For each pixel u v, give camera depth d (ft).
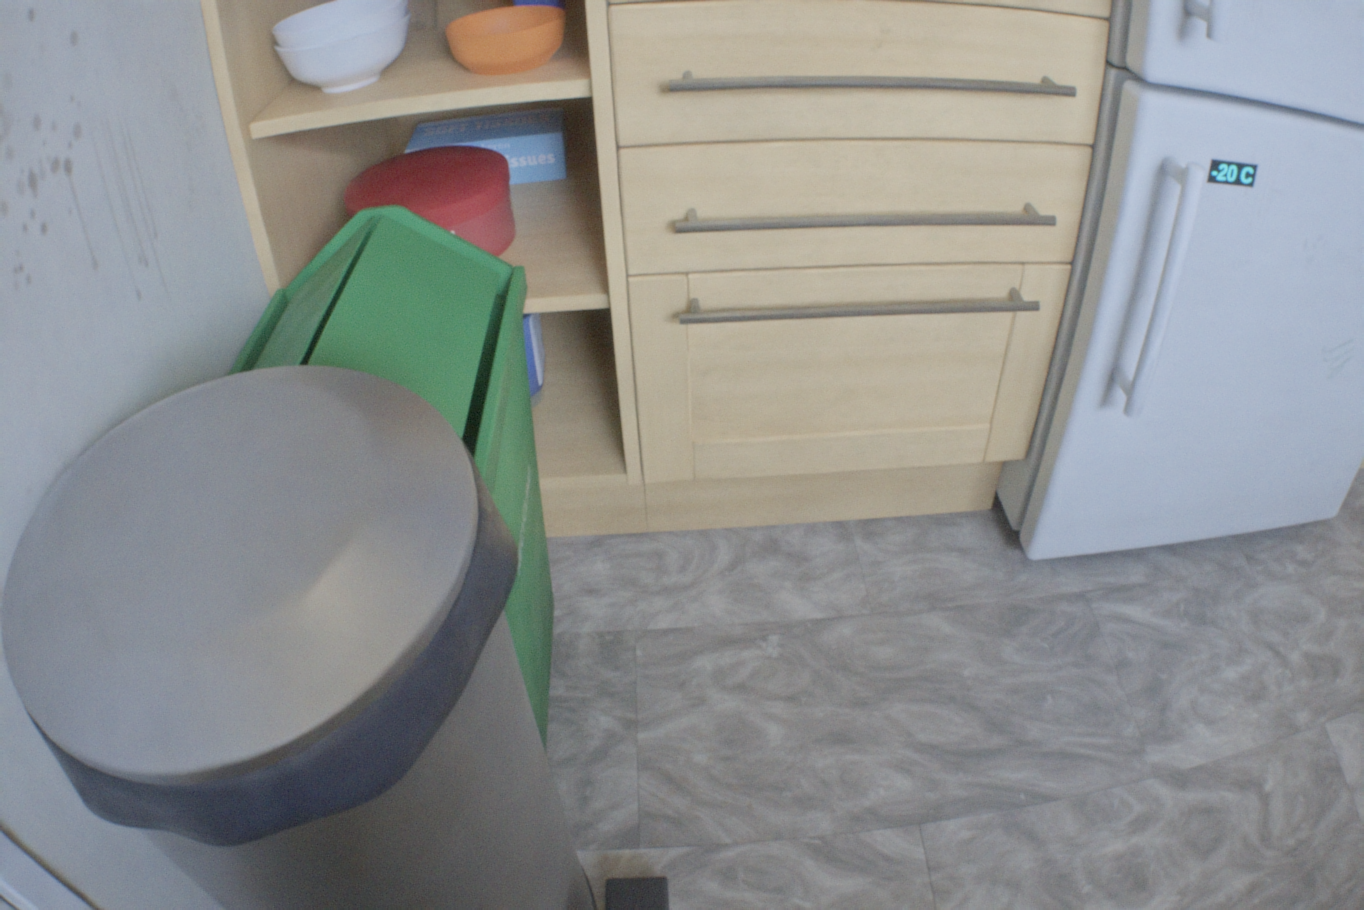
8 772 1.306
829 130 2.728
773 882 2.798
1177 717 3.133
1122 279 2.796
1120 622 3.551
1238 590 3.604
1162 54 2.275
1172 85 2.463
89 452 1.506
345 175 3.683
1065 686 3.329
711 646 3.614
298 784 1.132
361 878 1.376
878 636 3.607
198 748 1.065
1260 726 3.014
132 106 1.993
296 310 2.646
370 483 1.390
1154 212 2.630
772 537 4.075
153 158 2.148
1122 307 2.868
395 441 1.499
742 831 2.961
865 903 2.706
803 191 2.863
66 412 1.753
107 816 1.113
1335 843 2.473
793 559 3.965
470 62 2.717
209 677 1.111
